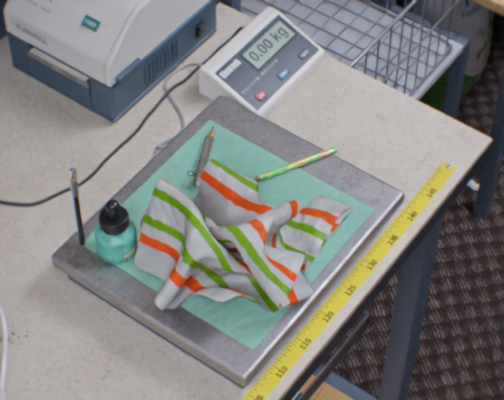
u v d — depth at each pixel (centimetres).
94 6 173.1
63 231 167.7
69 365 154.1
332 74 187.1
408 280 200.3
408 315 206.2
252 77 181.6
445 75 293.6
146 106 182.7
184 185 165.2
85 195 171.8
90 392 151.7
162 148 175.2
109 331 157.5
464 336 266.3
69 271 157.0
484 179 278.3
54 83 182.7
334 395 233.5
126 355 155.2
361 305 161.1
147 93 183.4
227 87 179.6
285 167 166.2
